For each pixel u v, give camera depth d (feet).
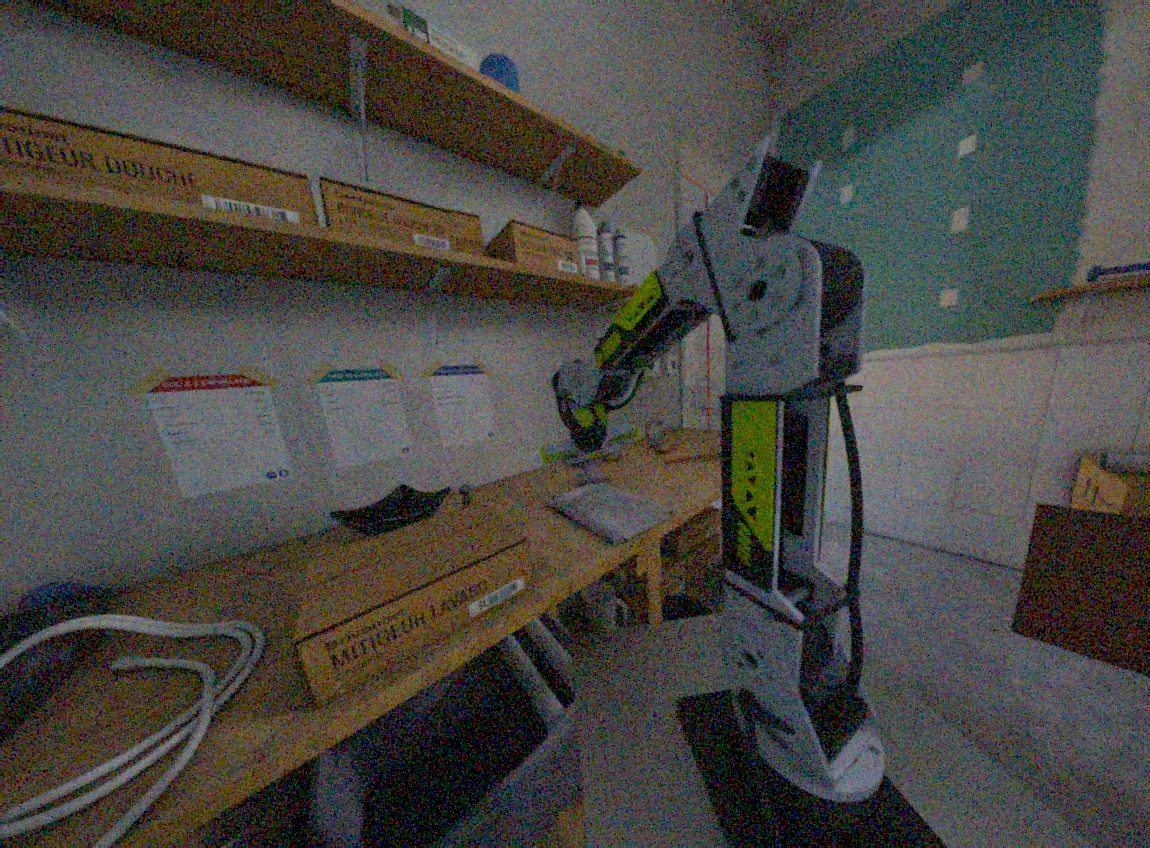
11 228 1.047
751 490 0.619
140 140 1.100
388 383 2.157
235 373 1.674
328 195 1.431
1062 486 3.770
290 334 1.805
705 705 0.934
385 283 1.998
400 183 2.084
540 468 3.005
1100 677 2.716
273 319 1.752
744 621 0.702
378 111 1.872
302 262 1.588
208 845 1.476
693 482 2.232
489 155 2.334
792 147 5.349
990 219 3.860
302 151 1.754
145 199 1.058
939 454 4.614
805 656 0.640
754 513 0.628
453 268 1.869
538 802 1.653
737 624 0.708
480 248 2.162
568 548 1.494
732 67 4.685
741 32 4.770
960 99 3.848
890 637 3.438
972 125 3.818
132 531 1.486
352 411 2.038
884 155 4.497
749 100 5.126
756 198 0.556
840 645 0.690
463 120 2.003
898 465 5.015
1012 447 4.043
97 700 0.846
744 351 0.600
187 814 0.596
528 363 2.869
